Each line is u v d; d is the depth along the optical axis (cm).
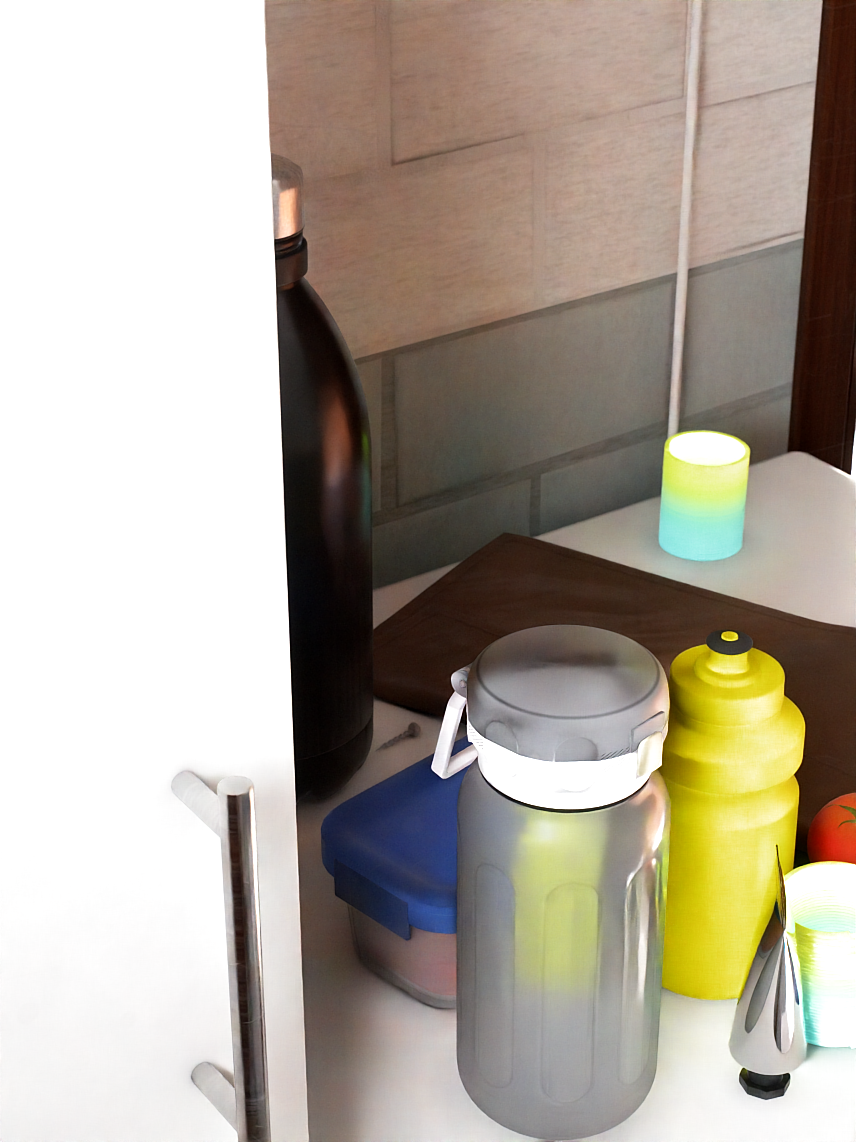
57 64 64.6
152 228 68.5
